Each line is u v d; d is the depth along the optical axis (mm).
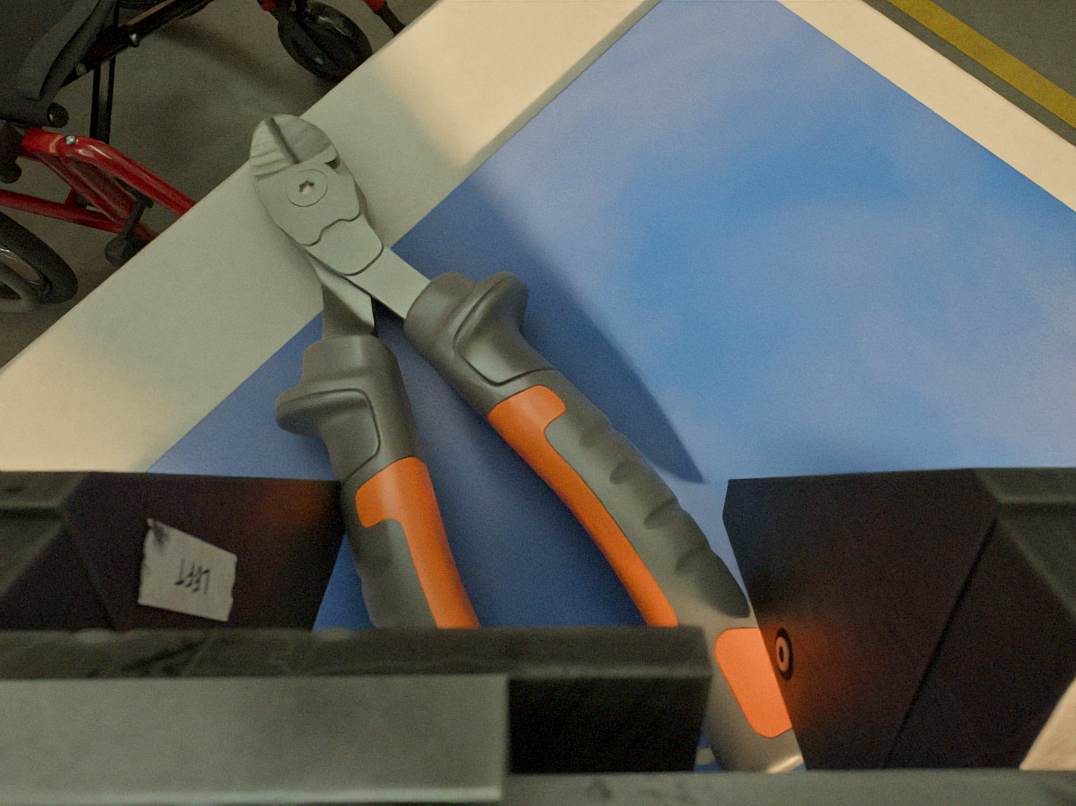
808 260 185
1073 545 63
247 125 1250
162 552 80
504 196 191
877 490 89
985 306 181
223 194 195
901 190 190
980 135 196
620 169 192
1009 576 65
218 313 186
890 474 86
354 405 153
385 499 147
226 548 97
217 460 174
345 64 1215
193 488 88
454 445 174
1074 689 58
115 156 743
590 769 53
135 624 75
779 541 125
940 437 172
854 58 200
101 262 1187
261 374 179
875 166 191
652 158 193
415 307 162
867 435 173
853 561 96
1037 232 186
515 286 164
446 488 171
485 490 171
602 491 145
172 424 178
